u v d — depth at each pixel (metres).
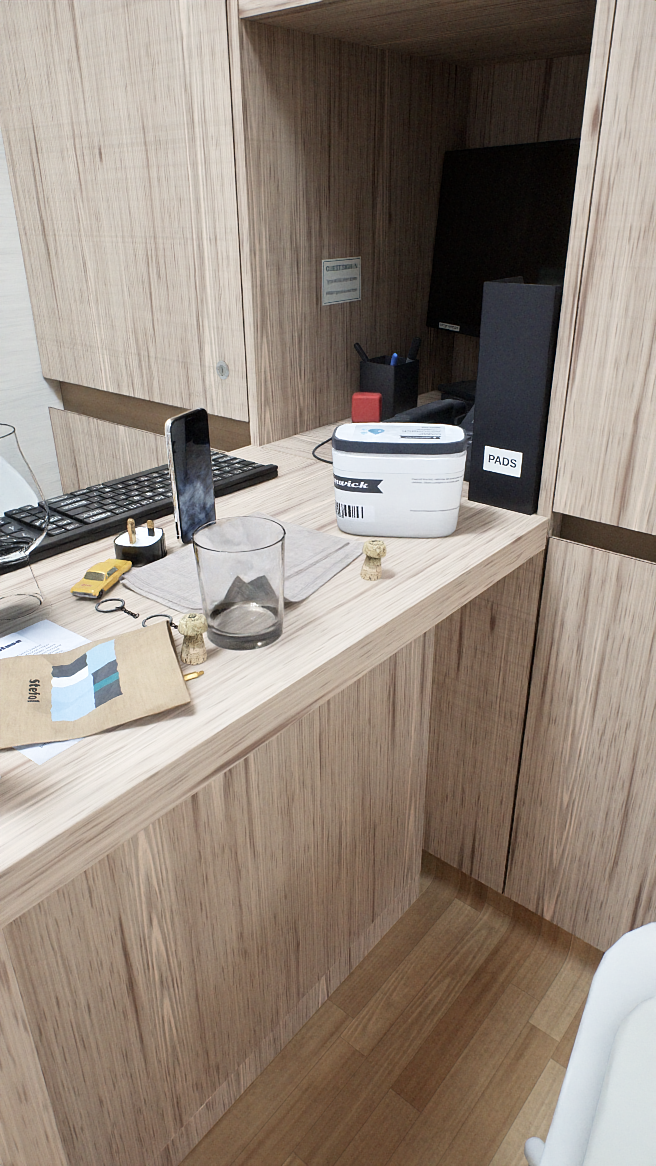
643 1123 0.607
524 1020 1.139
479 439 0.945
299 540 0.864
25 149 1.338
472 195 1.306
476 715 1.115
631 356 0.805
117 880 0.742
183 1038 0.904
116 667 0.605
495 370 0.900
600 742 0.994
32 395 1.550
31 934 0.676
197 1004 0.907
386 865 1.205
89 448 1.533
